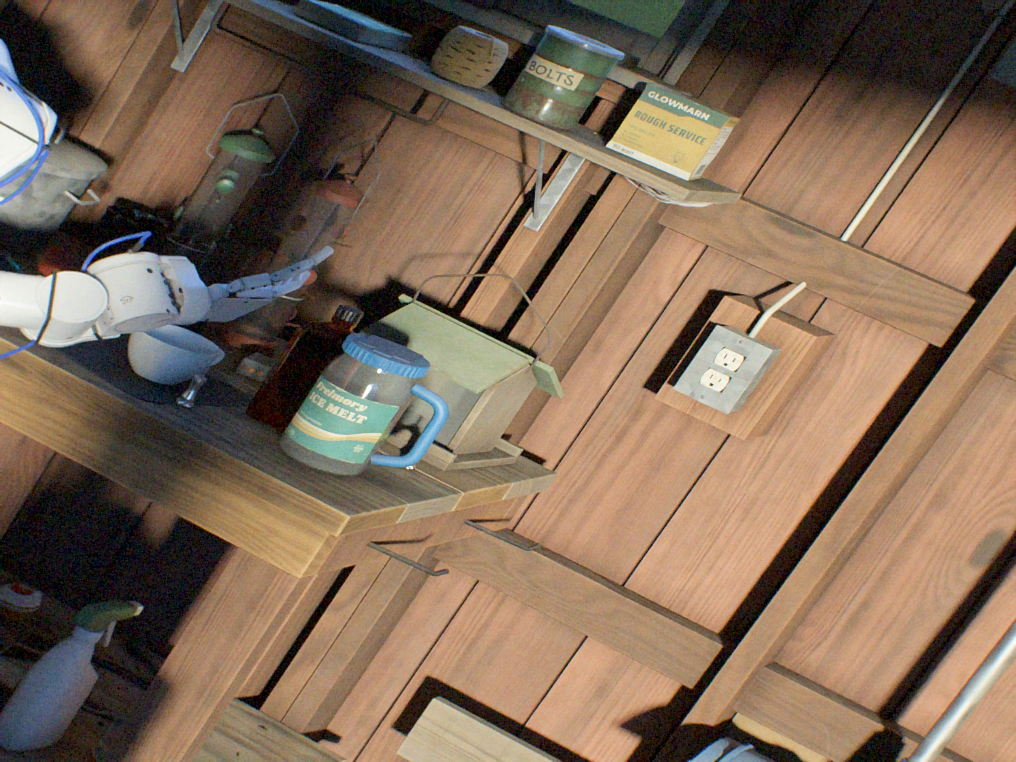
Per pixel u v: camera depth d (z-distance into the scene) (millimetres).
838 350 3254
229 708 3496
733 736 3340
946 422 3180
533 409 3391
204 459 2845
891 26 3198
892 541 3244
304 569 2832
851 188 3233
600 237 3279
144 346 2971
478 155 3441
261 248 3583
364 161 3514
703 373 3185
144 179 3653
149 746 2930
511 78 3414
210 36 3593
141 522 3698
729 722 3350
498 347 3163
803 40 3247
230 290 2787
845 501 3170
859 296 3191
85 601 3744
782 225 3225
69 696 3099
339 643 3474
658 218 3285
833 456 3267
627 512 3388
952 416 3187
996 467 3183
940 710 3232
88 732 3240
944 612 3223
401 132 3486
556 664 3445
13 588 3509
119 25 3548
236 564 2866
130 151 3660
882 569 3252
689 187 3042
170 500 2896
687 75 3216
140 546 3702
